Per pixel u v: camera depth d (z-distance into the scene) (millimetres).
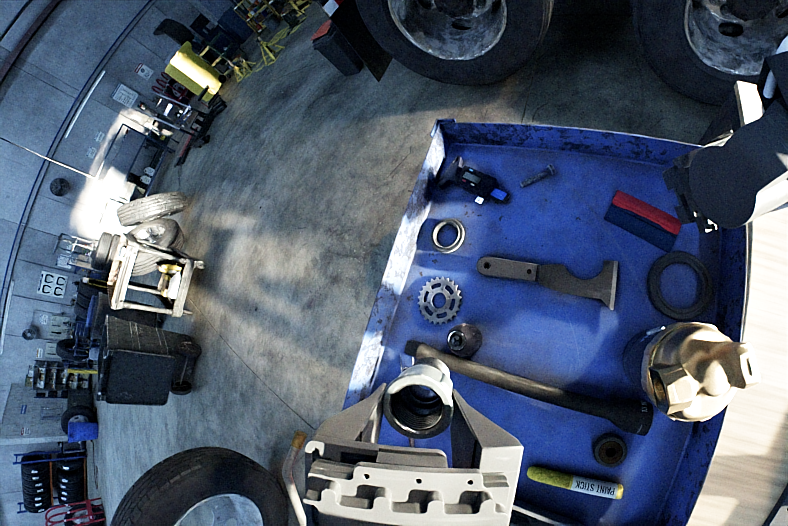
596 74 1309
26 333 3529
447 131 439
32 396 3324
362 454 92
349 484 79
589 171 364
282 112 2635
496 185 405
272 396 1515
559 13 1560
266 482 1153
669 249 293
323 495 73
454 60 1310
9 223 3094
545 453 282
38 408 3237
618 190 340
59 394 4149
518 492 276
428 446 336
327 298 1548
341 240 1635
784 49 81
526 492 273
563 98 1343
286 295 1703
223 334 1919
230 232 2313
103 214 3974
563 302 331
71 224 4796
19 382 3222
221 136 3458
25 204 3454
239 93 3852
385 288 386
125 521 509
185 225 3059
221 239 2367
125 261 1500
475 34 1248
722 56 740
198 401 1870
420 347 362
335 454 91
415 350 365
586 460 262
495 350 345
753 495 186
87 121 4629
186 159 4219
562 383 302
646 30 767
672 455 225
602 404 257
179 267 2251
